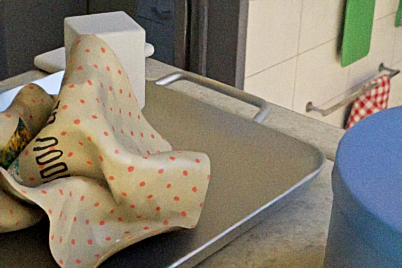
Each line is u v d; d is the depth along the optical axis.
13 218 0.415
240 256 0.445
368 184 0.331
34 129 0.491
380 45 2.400
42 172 0.446
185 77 0.620
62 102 0.438
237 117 0.564
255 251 0.450
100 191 0.443
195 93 0.660
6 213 0.407
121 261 0.431
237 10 1.756
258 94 1.930
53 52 0.693
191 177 0.456
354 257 0.330
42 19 4.431
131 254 0.437
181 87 0.670
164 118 0.598
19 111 0.479
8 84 0.655
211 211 0.481
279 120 0.618
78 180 0.434
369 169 0.343
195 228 0.464
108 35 0.490
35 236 0.449
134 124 0.505
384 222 0.303
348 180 0.332
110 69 0.483
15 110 0.476
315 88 2.154
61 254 0.418
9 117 0.465
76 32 0.493
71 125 0.430
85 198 0.437
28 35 4.390
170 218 0.463
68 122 0.430
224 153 0.551
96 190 0.441
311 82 2.124
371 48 2.355
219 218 0.475
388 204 0.317
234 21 1.773
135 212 0.452
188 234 0.458
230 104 0.642
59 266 0.424
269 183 0.515
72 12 4.597
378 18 2.326
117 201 0.450
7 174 0.397
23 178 0.449
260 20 1.827
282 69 1.980
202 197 0.465
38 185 0.453
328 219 0.483
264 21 1.841
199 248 0.413
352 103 2.376
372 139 0.370
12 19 4.258
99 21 0.511
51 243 0.408
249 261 0.441
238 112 0.631
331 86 2.226
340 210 0.342
